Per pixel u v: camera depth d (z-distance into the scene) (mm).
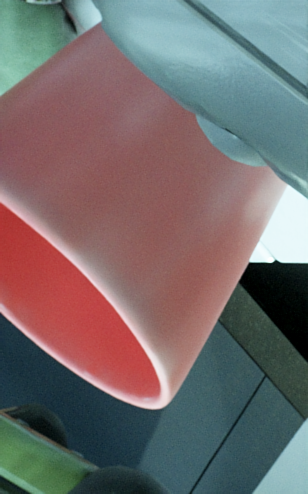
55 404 2045
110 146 425
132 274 417
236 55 153
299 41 148
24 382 2022
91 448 2072
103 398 2091
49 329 503
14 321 502
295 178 168
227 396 2228
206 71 158
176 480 2148
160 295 425
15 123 430
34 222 408
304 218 536
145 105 436
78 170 419
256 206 459
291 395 2309
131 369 488
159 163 430
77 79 441
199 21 151
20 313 503
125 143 427
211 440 2198
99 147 424
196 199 436
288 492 1480
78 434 2062
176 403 2168
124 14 156
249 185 453
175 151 434
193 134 439
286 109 157
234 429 2227
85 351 499
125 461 2100
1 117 435
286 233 556
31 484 205
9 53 531
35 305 504
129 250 418
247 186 453
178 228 430
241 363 2254
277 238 565
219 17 150
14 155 419
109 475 205
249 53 152
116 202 419
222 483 2200
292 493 1480
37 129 426
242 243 457
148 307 421
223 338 2240
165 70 161
